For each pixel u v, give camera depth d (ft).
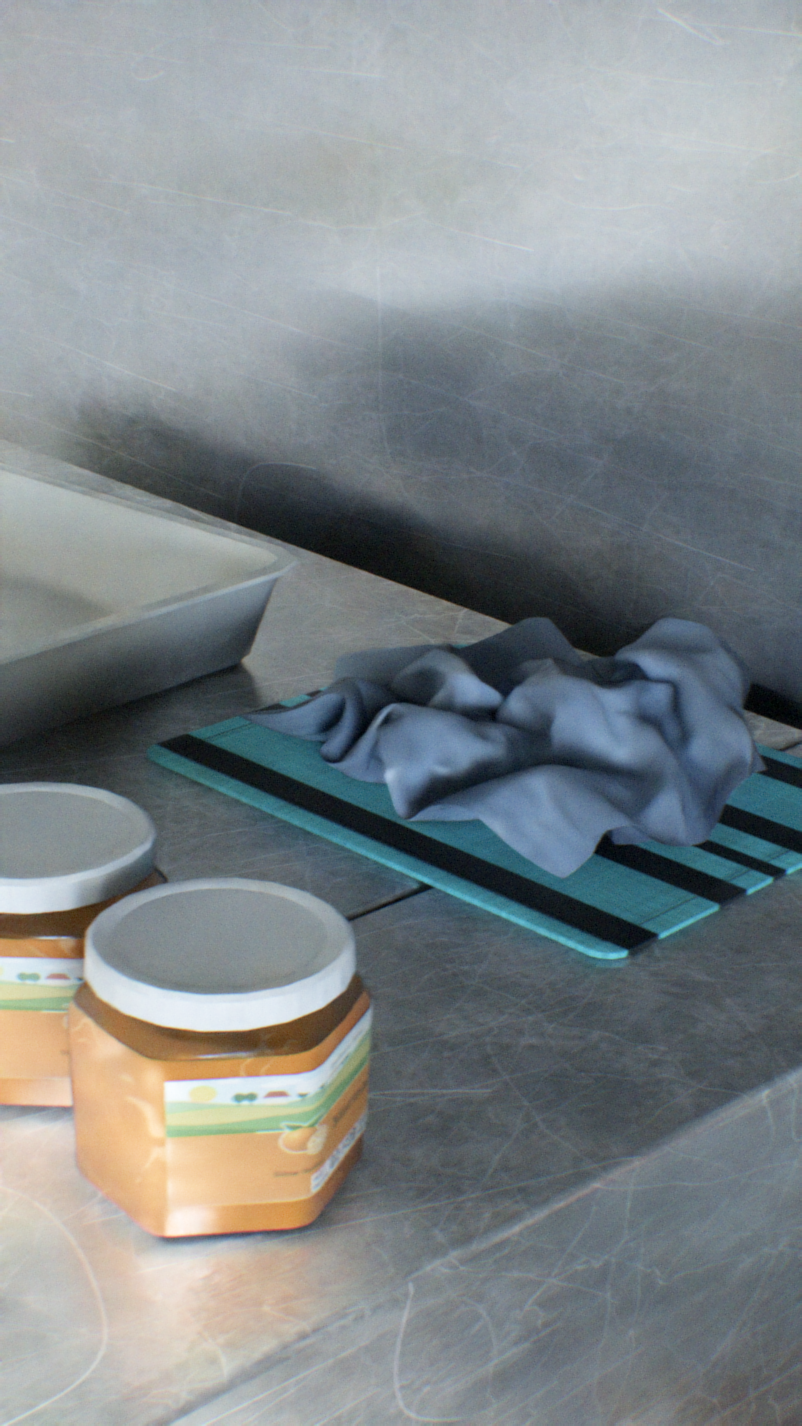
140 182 3.686
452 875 2.411
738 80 2.726
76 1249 1.785
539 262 3.089
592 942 2.278
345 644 3.088
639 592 3.193
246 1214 1.782
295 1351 1.689
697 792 2.557
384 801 2.585
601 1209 1.922
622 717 2.566
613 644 3.274
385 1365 1.790
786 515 2.936
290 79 3.320
